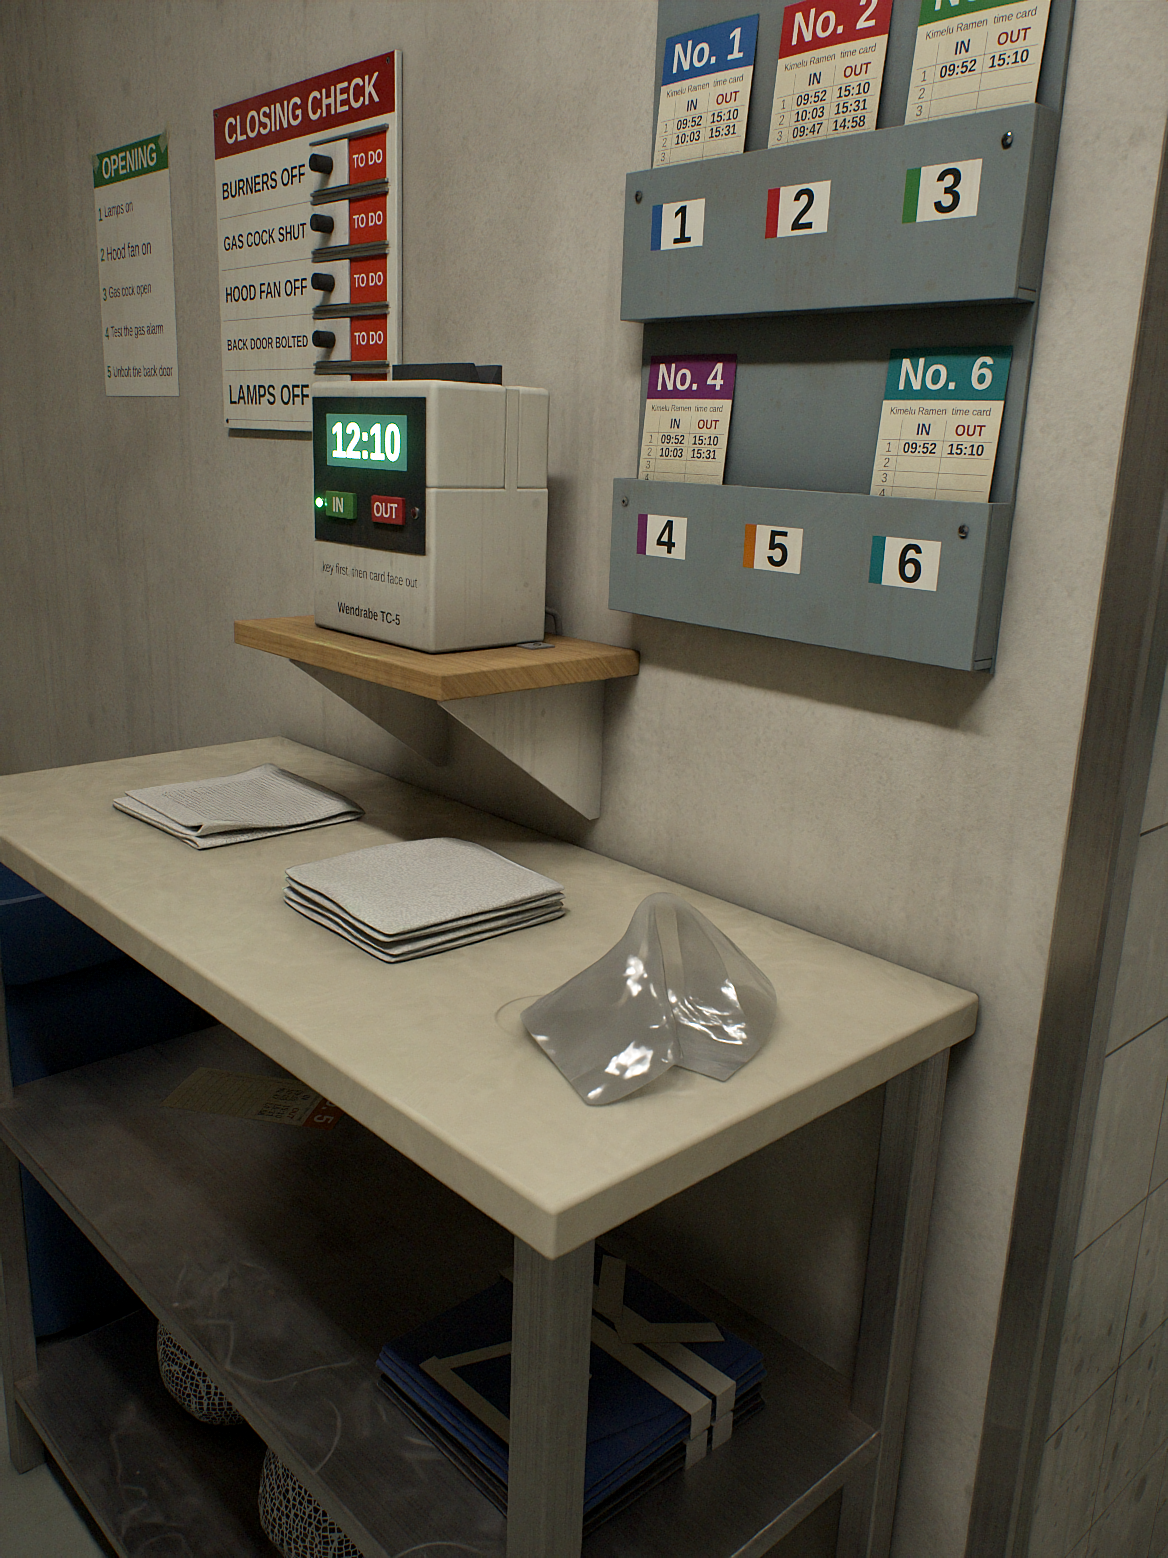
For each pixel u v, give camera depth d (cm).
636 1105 67.7
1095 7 69.2
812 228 80.9
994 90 72.6
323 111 121.2
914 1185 84.8
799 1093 70.6
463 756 121.7
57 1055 149.3
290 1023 75.5
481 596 98.0
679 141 89.8
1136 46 68.0
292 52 124.9
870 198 77.6
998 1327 86.3
